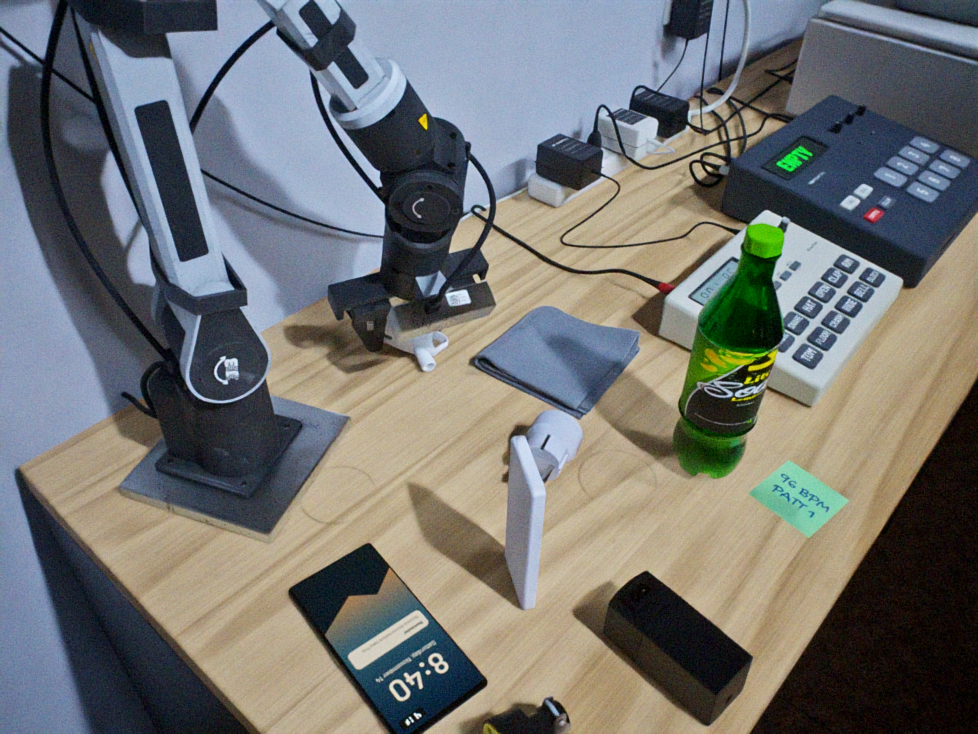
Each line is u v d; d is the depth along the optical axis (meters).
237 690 0.542
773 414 0.757
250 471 0.665
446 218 0.634
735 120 1.259
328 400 0.759
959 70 1.080
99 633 0.872
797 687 1.360
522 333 0.815
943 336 0.854
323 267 0.886
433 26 0.849
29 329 0.659
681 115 1.115
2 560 0.736
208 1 0.436
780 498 0.679
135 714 0.979
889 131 1.095
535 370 0.780
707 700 0.513
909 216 0.943
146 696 0.883
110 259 0.687
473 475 0.693
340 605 0.584
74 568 0.758
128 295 0.716
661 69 1.247
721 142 1.188
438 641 0.564
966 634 1.440
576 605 0.598
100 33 0.434
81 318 0.691
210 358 0.568
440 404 0.758
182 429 0.649
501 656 0.566
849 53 1.165
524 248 0.965
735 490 0.686
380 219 0.921
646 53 1.193
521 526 0.551
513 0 0.924
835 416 0.757
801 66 1.221
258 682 0.547
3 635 0.774
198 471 0.666
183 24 0.435
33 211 0.619
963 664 1.395
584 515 0.662
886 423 0.751
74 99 0.604
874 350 0.833
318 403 0.756
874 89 1.166
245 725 0.546
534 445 0.665
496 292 0.896
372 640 0.563
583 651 0.570
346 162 0.843
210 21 0.443
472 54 0.913
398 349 0.818
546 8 0.975
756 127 1.241
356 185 0.869
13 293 0.635
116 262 0.693
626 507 0.669
